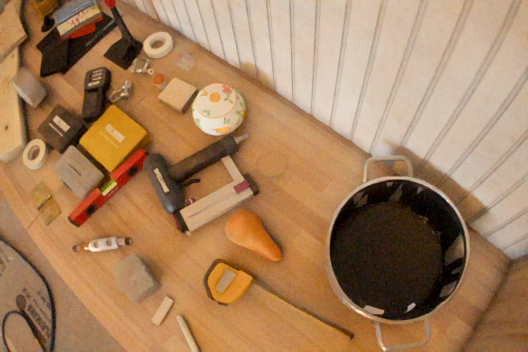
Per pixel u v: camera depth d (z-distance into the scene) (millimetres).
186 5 838
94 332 1555
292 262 739
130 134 835
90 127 893
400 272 711
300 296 712
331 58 643
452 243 665
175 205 756
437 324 665
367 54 571
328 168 809
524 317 466
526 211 557
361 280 712
